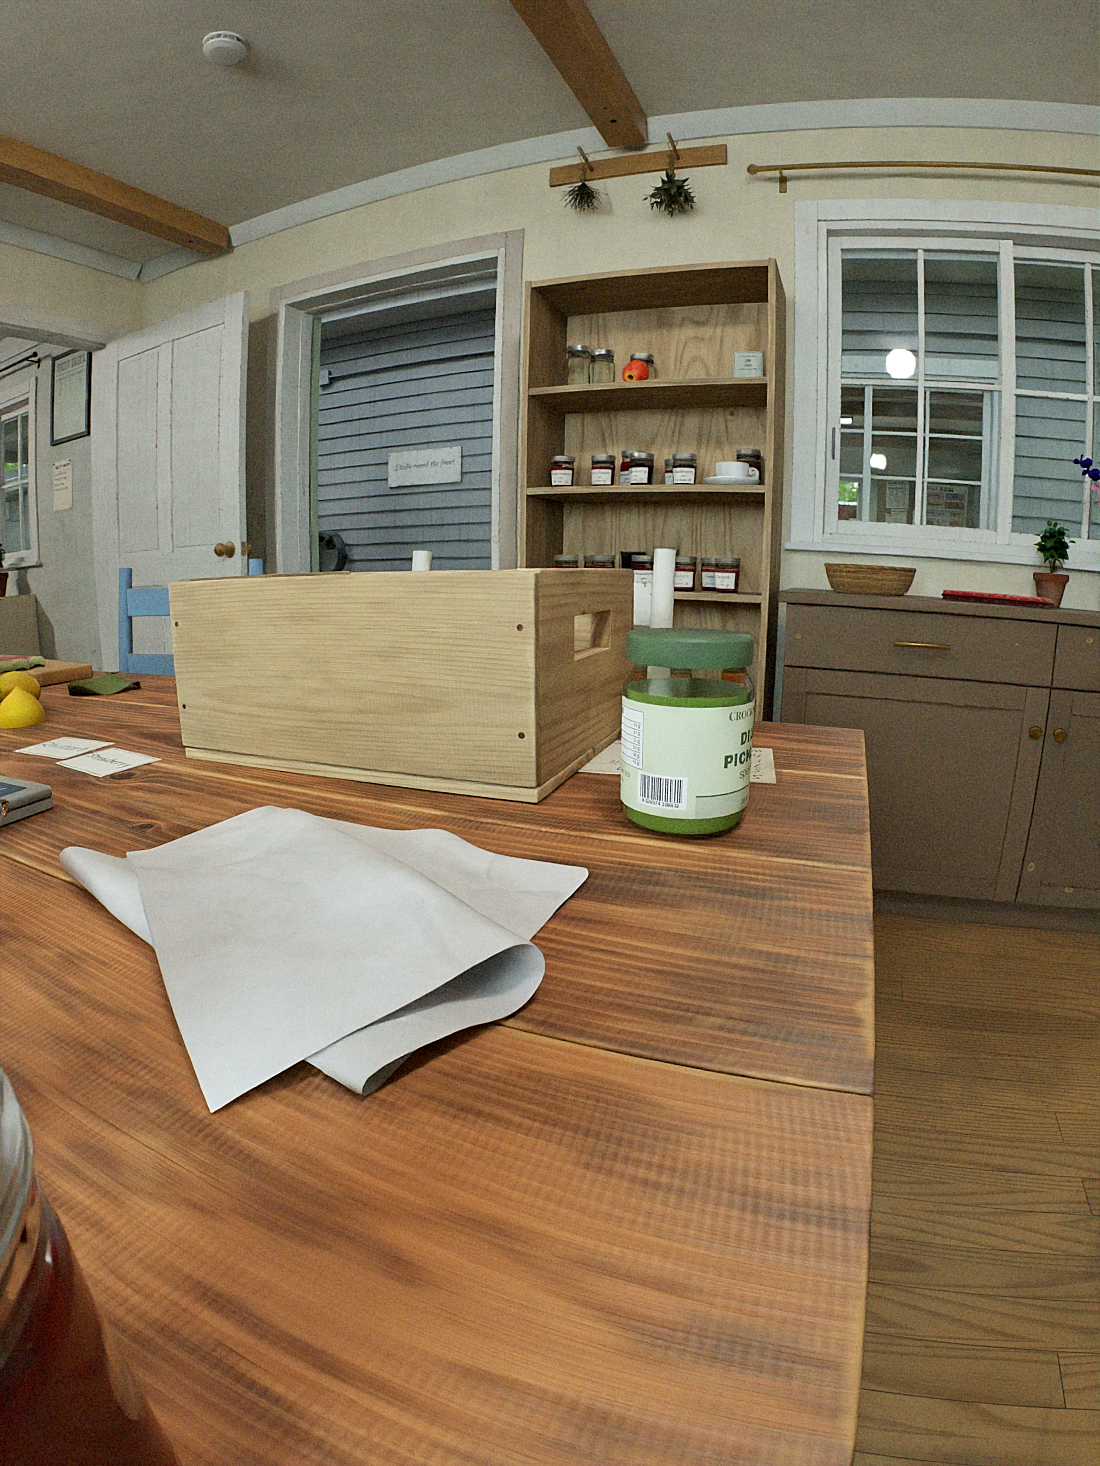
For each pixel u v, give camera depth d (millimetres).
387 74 1592
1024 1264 789
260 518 2734
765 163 1880
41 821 386
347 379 4666
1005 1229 855
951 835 1751
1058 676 1580
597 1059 218
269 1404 99
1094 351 3236
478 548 4639
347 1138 176
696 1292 134
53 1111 164
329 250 2381
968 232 1771
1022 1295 740
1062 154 1603
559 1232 151
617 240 2076
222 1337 111
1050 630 1564
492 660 446
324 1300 125
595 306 2059
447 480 4579
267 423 2615
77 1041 197
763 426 2064
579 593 510
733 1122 190
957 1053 1280
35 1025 200
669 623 895
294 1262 134
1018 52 1343
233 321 2304
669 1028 235
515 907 316
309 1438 94
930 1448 557
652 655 388
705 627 2259
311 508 2847
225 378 2367
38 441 3134
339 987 222
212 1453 86
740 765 405
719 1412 106
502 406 2310
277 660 493
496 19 1395
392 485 4711
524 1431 101
